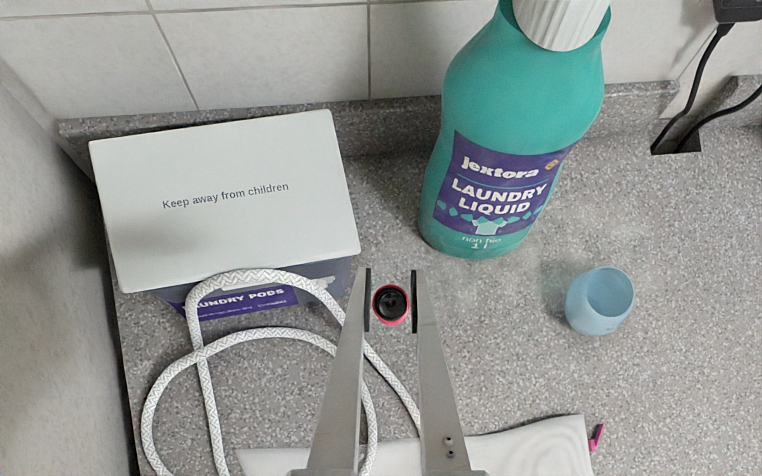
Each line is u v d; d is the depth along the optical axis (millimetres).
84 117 422
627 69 460
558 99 313
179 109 429
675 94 486
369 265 506
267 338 494
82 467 420
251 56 388
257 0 346
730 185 551
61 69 375
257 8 351
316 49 391
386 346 507
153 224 382
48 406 386
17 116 401
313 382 498
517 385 521
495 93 311
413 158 513
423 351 175
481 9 378
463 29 392
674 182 544
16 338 361
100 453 451
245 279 381
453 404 160
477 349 517
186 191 385
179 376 484
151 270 381
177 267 383
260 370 493
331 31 377
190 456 484
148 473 480
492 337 519
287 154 394
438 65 423
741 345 549
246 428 490
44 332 395
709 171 549
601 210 534
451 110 335
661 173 542
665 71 469
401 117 462
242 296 447
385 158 510
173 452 482
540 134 333
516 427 520
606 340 532
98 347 475
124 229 380
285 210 393
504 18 276
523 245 524
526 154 352
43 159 429
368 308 190
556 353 526
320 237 395
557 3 252
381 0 359
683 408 540
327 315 501
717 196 549
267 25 365
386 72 423
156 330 483
